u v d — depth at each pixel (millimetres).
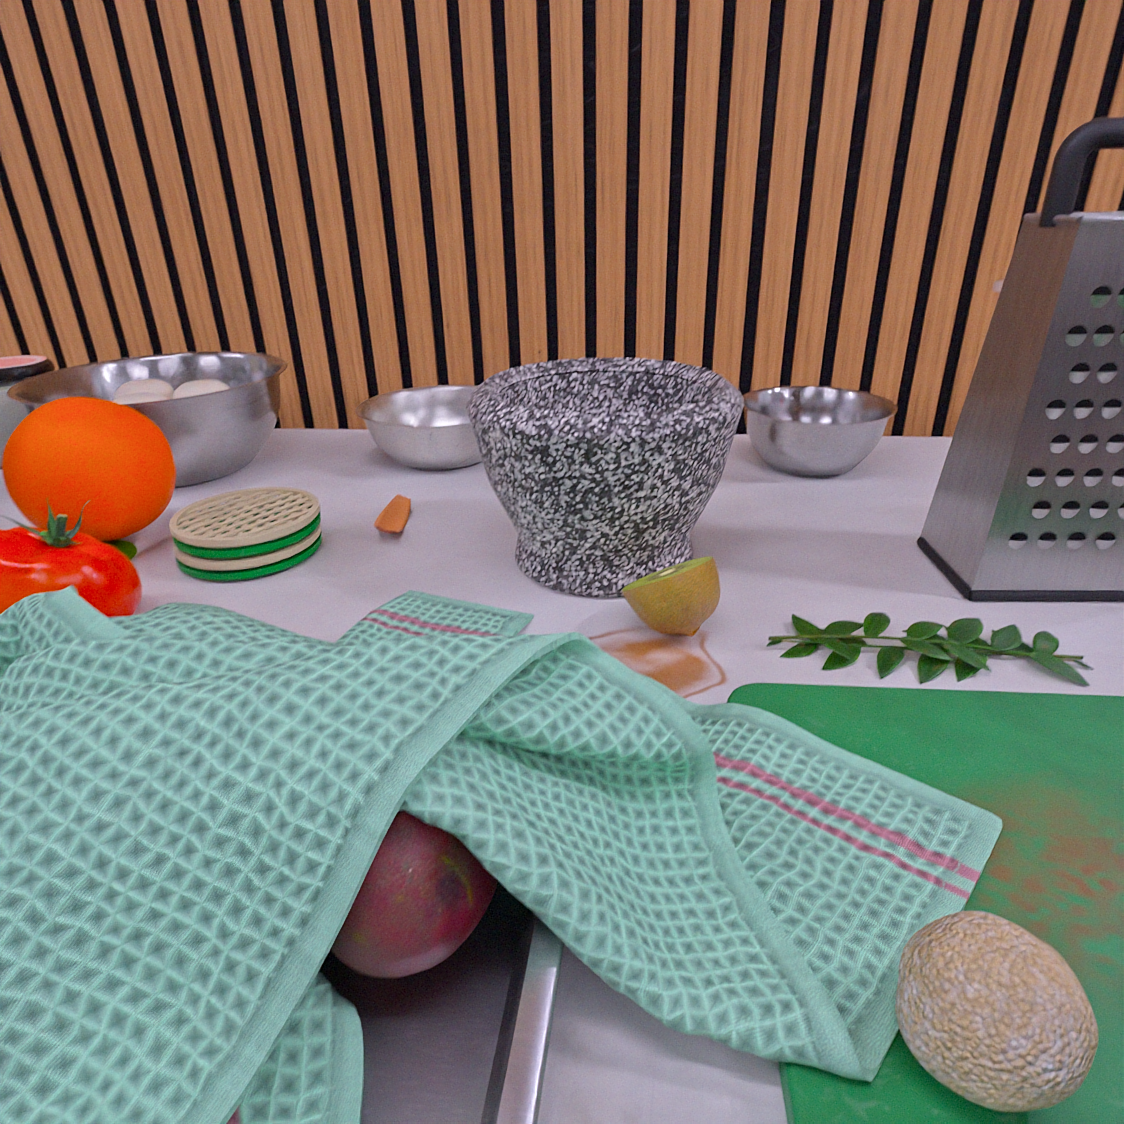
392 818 194
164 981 196
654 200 737
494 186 747
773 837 265
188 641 248
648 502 411
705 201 732
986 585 440
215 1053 190
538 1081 175
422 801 198
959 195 707
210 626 276
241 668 243
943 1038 180
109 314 850
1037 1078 170
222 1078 187
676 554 465
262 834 198
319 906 194
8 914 193
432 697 217
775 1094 204
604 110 707
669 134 710
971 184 702
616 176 731
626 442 384
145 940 197
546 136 732
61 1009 191
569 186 739
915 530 536
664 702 260
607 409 521
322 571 495
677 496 417
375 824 193
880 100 680
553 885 201
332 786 198
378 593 466
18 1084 185
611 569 447
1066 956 226
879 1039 202
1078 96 663
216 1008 194
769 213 731
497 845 199
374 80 727
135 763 207
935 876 248
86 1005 192
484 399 427
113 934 196
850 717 329
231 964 196
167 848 199
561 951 206
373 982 233
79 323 861
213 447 620
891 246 740
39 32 740
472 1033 219
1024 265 409
